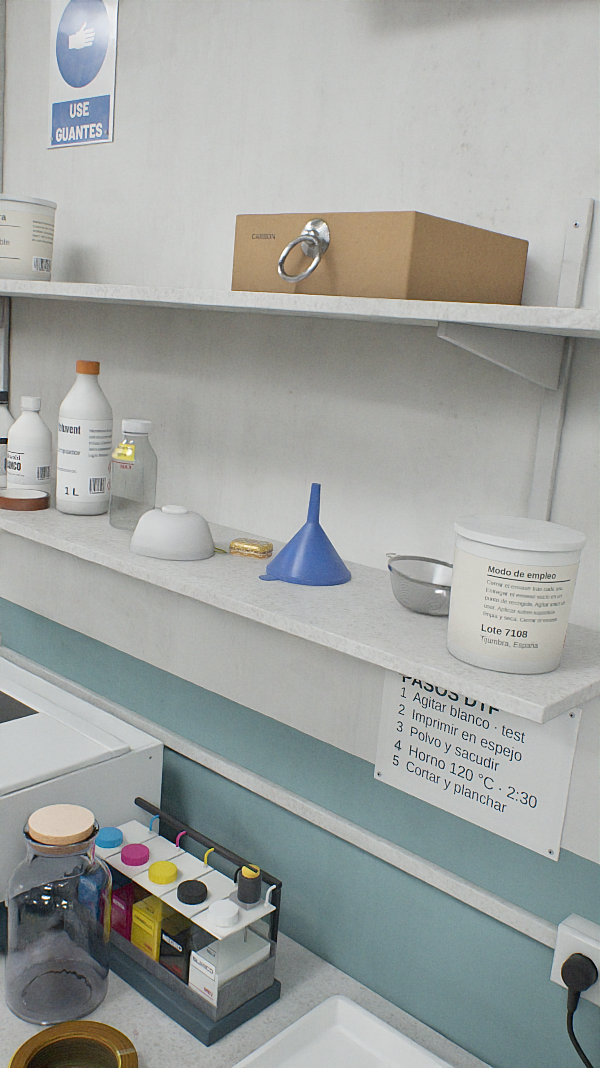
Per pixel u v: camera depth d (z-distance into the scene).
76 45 1.706
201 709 1.669
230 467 1.558
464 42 1.198
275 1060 1.275
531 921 1.246
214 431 1.574
